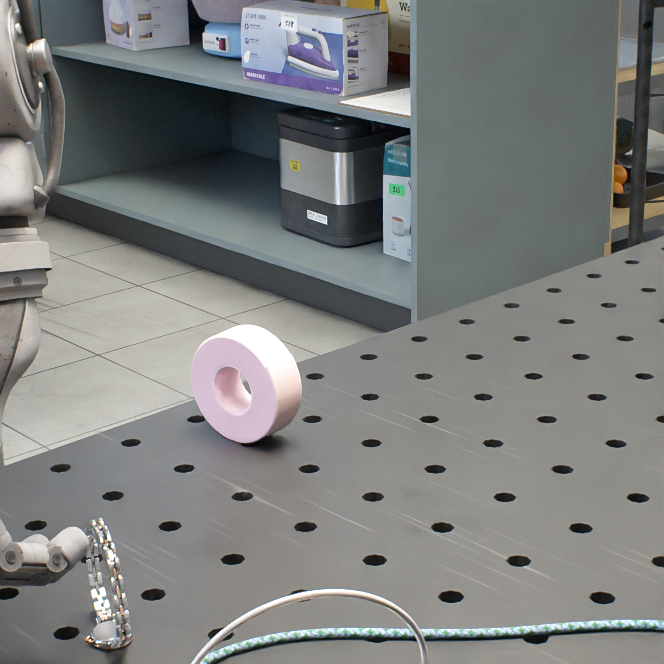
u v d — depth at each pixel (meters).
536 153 3.192
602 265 1.242
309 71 3.266
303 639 0.704
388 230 3.358
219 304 3.443
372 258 3.355
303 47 3.262
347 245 3.424
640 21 2.860
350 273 3.254
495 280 3.202
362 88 3.241
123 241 3.945
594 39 3.229
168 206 3.814
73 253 3.851
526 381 1.004
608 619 0.715
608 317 1.121
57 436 2.751
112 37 3.926
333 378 1.016
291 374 0.897
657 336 1.080
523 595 0.738
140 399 2.912
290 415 0.907
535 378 1.019
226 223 3.652
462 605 0.730
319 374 1.025
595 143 3.317
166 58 3.717
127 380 3.008
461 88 2.990
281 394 0.890
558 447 0.902
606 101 3.307
